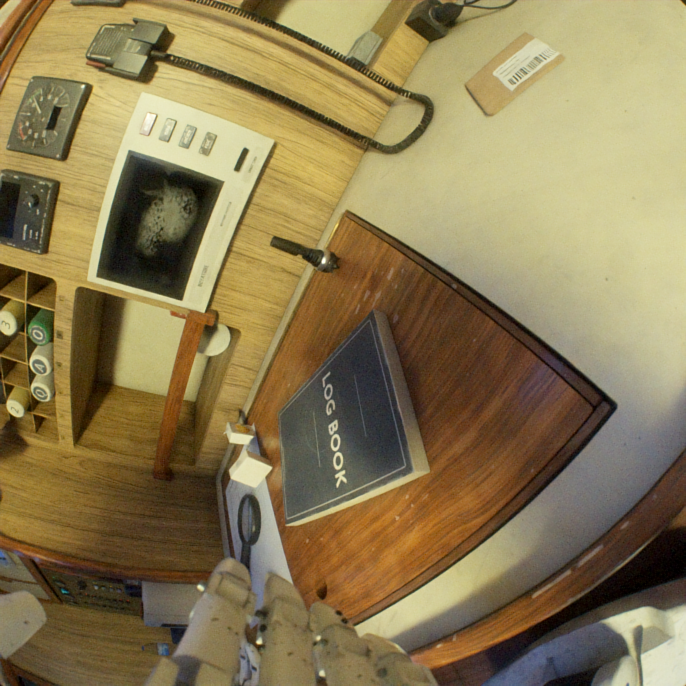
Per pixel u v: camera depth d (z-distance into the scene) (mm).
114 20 206
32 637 596
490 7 232
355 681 54
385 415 248
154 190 351
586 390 140
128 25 206
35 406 491
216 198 387
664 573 411
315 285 464
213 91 326
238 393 608
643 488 101
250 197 426
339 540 280
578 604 577
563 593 102
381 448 242
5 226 283
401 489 235
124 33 211
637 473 106
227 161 366
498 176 219
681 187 99
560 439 146
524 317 183
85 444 570
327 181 448
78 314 444
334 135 411
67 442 528
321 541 303
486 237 221
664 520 78
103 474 565
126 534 491
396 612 198
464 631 136
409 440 222
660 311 112
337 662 63
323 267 402
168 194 361
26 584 734
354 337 312
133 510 543
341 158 434
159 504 590
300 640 64
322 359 392
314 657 255
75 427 544
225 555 560
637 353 120
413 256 290
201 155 350
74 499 477
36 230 312
